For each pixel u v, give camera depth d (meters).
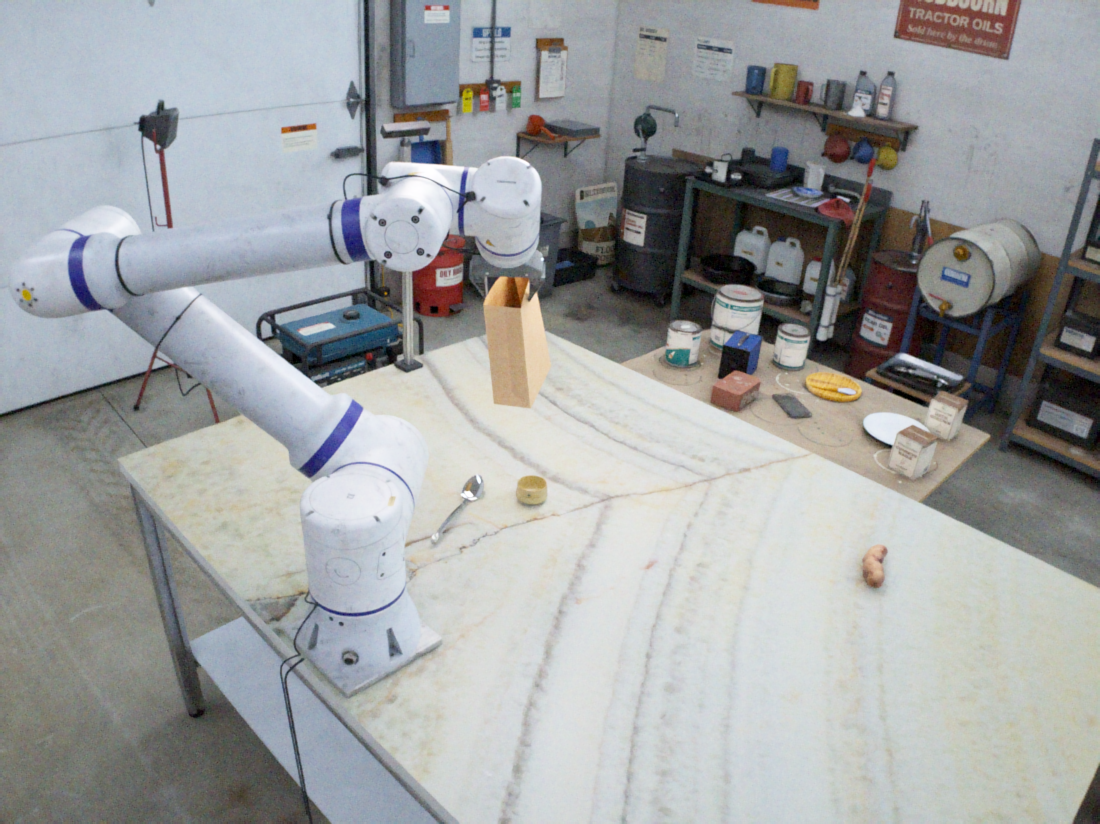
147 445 3.485
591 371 2.407
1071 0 3.396
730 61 4.826
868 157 4.362
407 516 1.367
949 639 1.503
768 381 2.664
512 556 1.659
